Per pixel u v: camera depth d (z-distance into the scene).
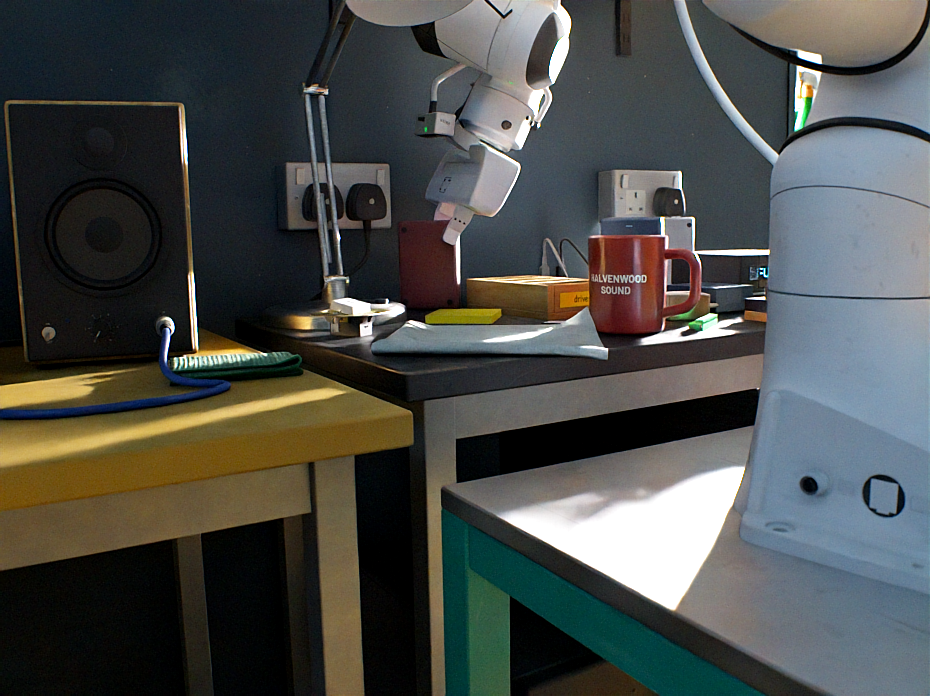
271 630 1.158
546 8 0.935
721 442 0.697
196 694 1.030
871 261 0.452
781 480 0.487
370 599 1.019
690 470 0.621
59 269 0.718
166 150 0.738
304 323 0.916
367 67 1.136
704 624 0.381
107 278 0.734
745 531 0.481
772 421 0.484
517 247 1.296
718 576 0.433
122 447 0.466
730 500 0.552
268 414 0.544
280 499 0.547
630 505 0.547
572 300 0.971
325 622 0.566
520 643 0.833
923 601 0.396
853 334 0.458
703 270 1.146
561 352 0.694
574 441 1.062
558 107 1.306
